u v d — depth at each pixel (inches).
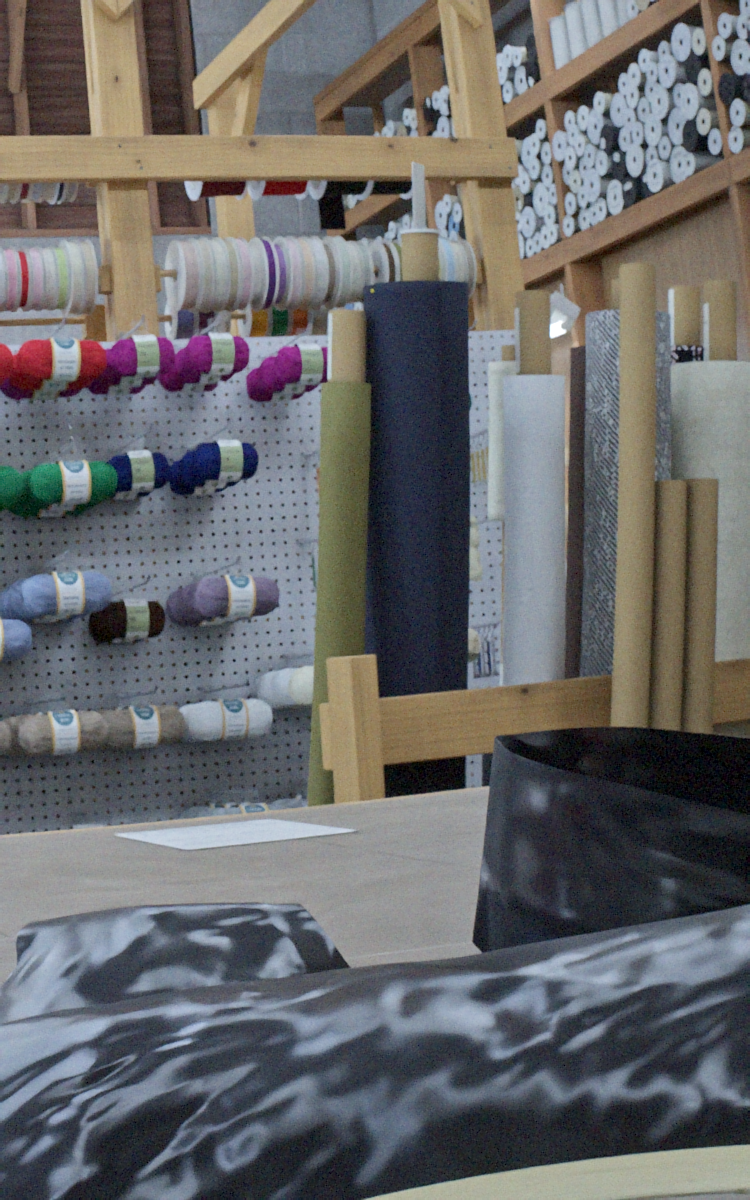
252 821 49.40
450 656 105.83
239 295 161.59
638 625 100.67
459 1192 7.96
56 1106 11.57
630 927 12.79
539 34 282.06
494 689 104.59
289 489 159.57
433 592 105.46
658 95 248.42
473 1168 10.28
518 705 104.72
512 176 166.61
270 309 168.48
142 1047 11.90
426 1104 10.67
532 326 108.66
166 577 156.47
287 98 387.87
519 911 17.99
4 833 150.83
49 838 49.40
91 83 164.35
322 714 103.55
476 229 167.99
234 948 20.39
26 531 171.59
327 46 391.45
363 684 99.55
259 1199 10.57
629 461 102.42
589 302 276.40
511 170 166.64
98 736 142.40
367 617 108.39
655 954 11.81
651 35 250.89
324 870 36.74
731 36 231.38
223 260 160.66
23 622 151.39
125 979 19.71
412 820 45.79
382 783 98.93
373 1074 11.04
